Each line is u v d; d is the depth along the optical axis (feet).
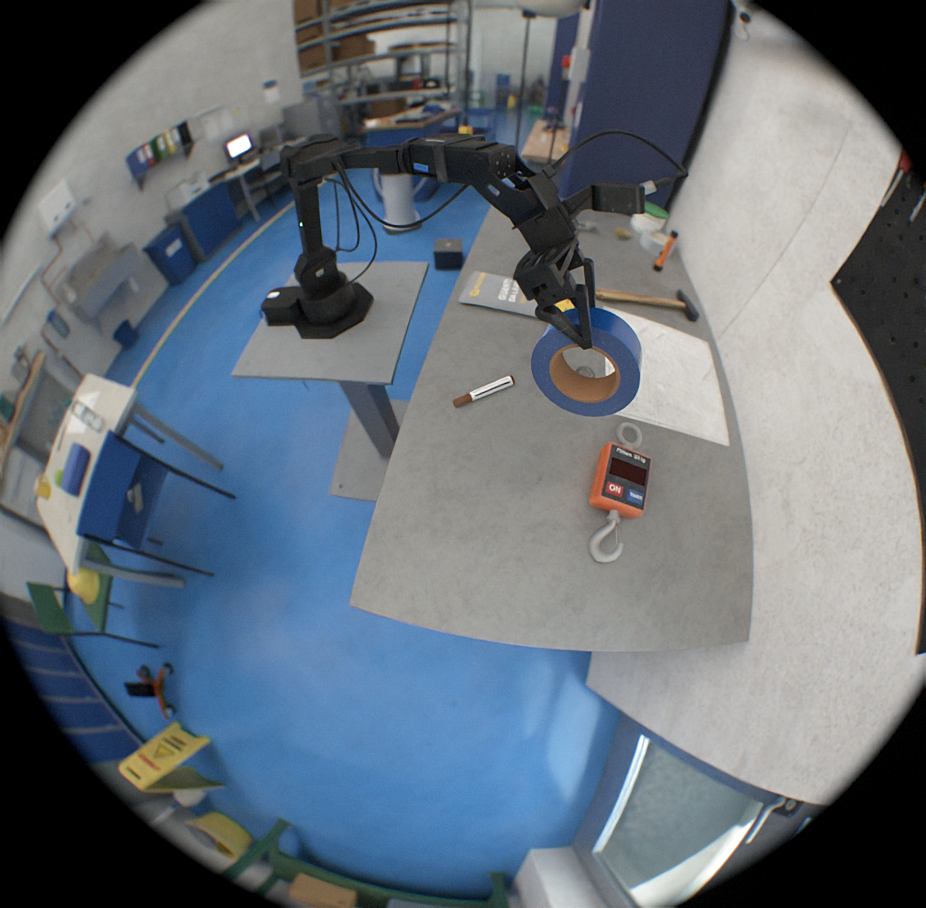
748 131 1.306
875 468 0.711
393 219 7.548
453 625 1.300
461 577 1.407
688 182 2.740
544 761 2.781
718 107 1.576
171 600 3.313
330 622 3.631
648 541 1.503
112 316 5.196
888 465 0.619
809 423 1.276
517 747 2.911
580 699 3.257
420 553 1.450
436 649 3.585
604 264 2.628
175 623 3.140
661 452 1.748
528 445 1.733
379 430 3.917
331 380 2.005
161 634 2.960
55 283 2.319
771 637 1.119
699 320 2.382
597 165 3.027
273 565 3.906
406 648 3.565
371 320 2.246
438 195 9.288
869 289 0.660
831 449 1.066
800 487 1.285
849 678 0.405
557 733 3.009
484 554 1.462
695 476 1.682
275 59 5.088
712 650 1.594
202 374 5.441
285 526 4.197
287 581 3.826
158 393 5.182
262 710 2.796
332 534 4.213
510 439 1.745
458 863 1.607
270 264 7.302
